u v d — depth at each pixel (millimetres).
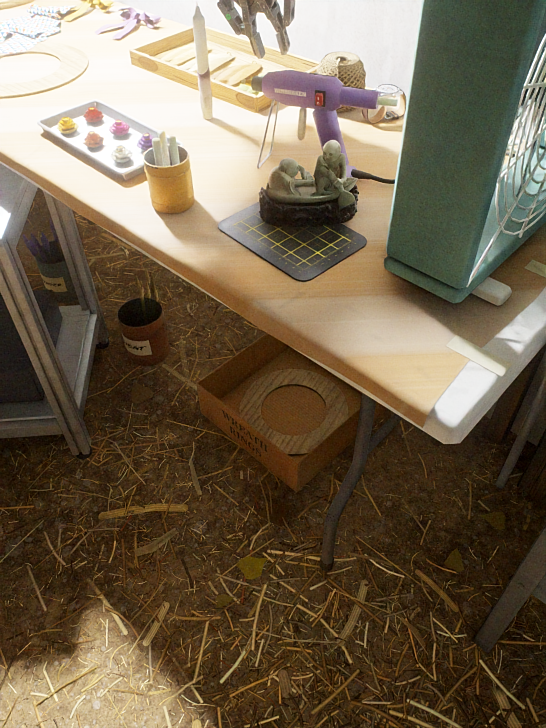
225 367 1537
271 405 1578
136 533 1339
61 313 1616
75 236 1460
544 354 1305
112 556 1302
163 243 830
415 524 1347
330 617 1209
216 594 1243
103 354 1718
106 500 1396
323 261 795
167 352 1701
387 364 670
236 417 1419
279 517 1360
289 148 1010
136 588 1254
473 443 1495
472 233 634
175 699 1111
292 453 1467
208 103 1063
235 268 791
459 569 1270
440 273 691
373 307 735
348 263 795
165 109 1116
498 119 546
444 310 730
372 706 1100
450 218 640
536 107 587
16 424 1376
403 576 1265
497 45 511
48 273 1791
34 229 2146
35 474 1446
